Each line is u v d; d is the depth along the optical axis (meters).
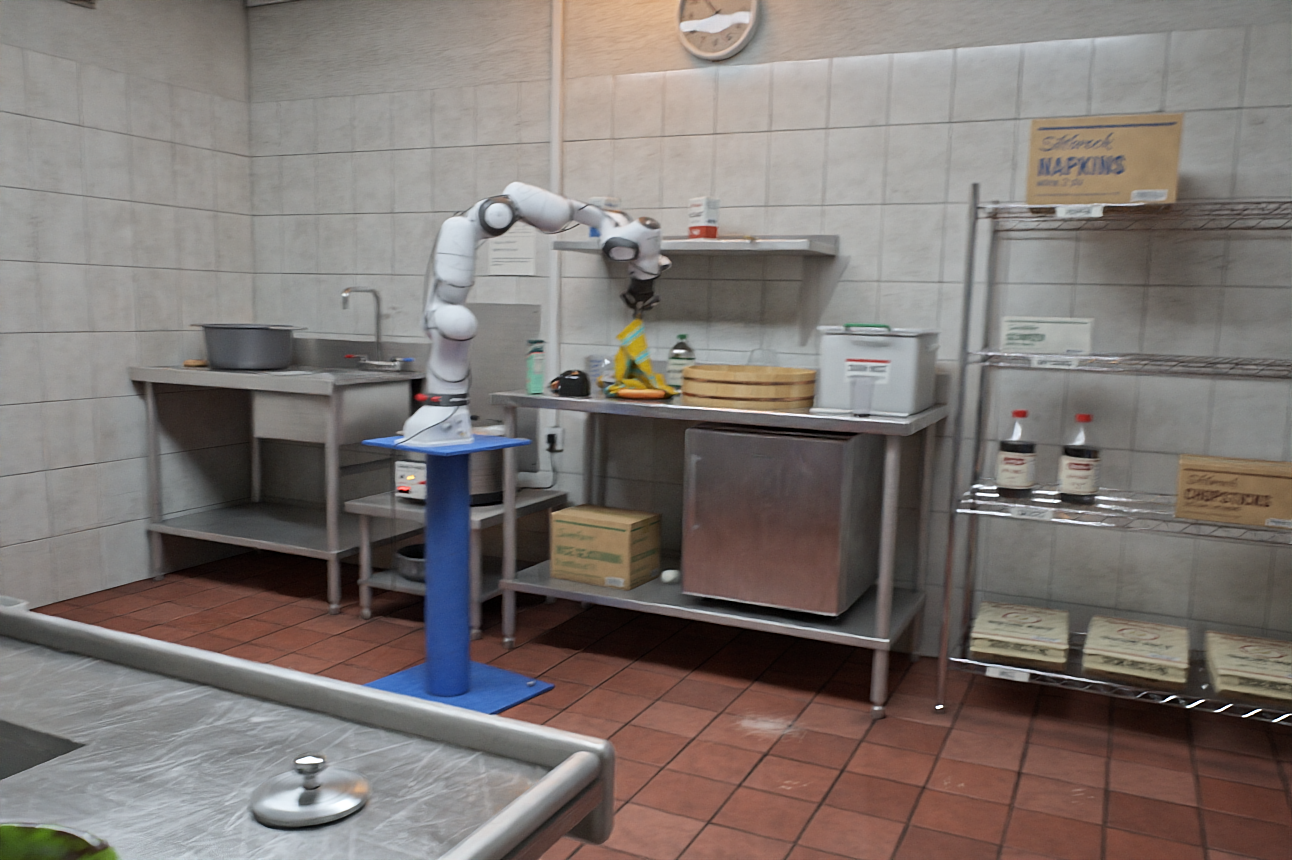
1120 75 3.081
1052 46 3.150
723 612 3.156
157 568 4.198
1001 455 2.966
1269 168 2.949
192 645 3.449
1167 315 3.101
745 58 3.557
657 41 3.685
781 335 3.616
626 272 3.834
